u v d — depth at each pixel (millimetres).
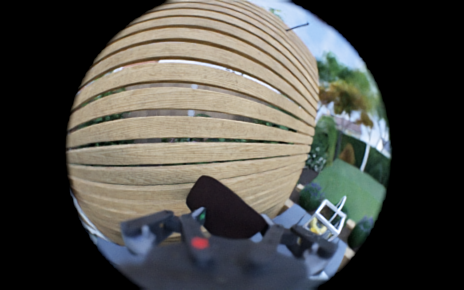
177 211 240
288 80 242
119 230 141
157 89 125
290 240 52
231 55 150
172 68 120
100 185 96
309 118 382
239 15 79
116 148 116
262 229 85
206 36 107
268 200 461
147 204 189
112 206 124
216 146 221
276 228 63
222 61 151
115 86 69
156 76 113
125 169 141
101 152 91
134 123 126
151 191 185
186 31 82
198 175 228
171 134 170
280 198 546
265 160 322
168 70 118
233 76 176
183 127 176
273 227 65
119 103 92
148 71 99
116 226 131
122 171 135
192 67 135
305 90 301
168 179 197
